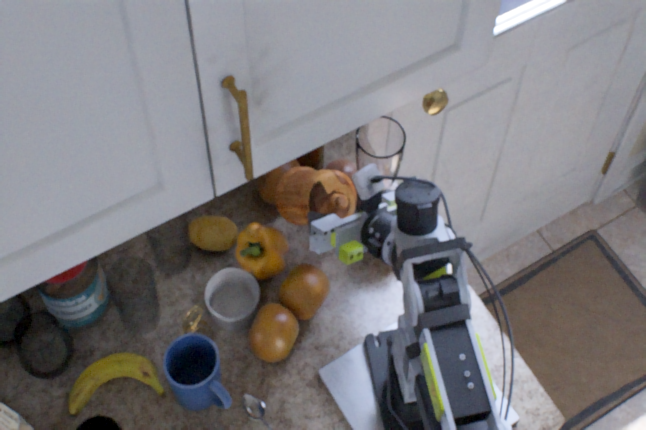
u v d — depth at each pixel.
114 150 0.840
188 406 1.302
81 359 1.364
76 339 1.382
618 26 1.945
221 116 0.877
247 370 1.358
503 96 1.887
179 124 0.851
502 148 2.068
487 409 1.030
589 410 2.289
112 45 0.744
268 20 0.826
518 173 2.216
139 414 1.318
